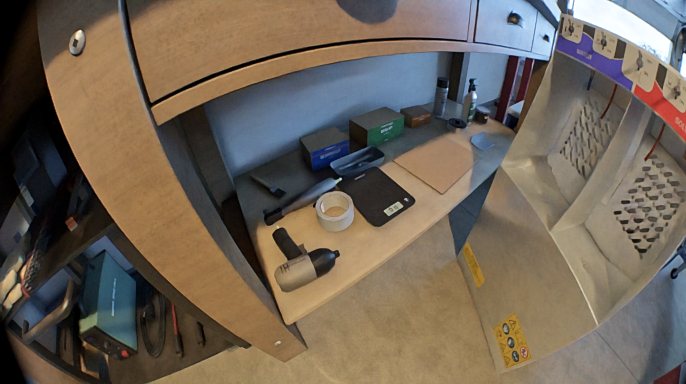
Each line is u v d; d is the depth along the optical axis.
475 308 0.654
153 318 0.457
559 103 0.407
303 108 0.883
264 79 0.179
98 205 0.178
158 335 0.423
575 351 0.432
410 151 0.895
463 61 1.165
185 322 0.483
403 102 1.216
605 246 0.308
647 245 0.181
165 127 0.158
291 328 0.506
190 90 0.141
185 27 0.110
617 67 0.166
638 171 0.221
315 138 0.834
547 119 0.438
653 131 0.172
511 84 1.352
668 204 0.138
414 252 0.839
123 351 0.311
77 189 0.159
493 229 0.567
